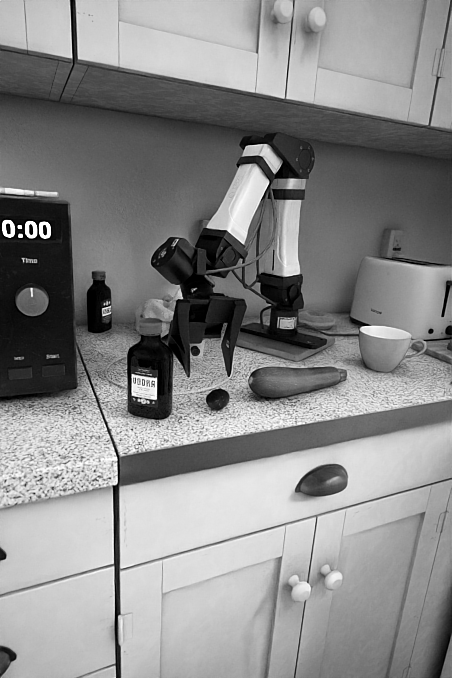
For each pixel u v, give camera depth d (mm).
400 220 1384
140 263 1084
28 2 598
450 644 997
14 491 478
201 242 810
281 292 922
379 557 848
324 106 822
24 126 904
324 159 1211
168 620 668
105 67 669
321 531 743
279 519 693
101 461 512
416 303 1041
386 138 1088
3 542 515
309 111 856
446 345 1024
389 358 837
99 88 783
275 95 775
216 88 745
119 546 585
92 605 594
